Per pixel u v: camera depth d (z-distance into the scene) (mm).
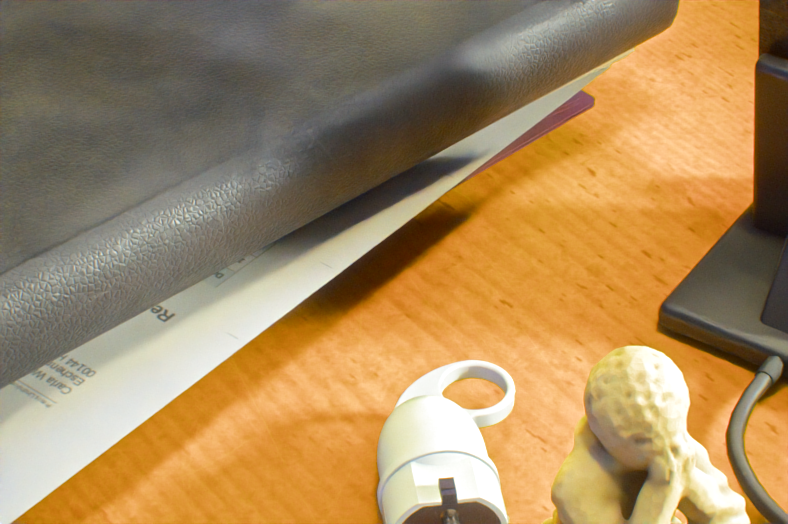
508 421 650
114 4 706
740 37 816
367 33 690
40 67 677
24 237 608
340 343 678
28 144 643
